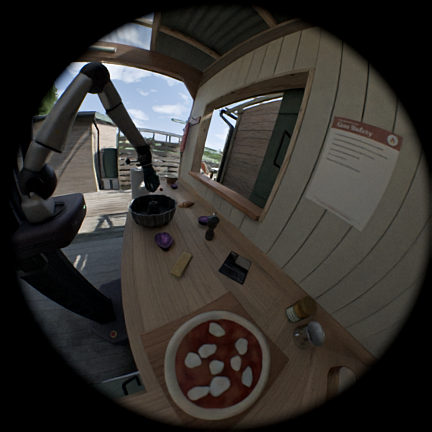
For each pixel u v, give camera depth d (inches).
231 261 16.89
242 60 12.25
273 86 11.87
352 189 6.99
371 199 5.40
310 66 4.94
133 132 11.49
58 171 38.26
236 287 13.34
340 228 8.49
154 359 3.98
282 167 13.46
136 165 103.74
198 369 4.16
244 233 21.22
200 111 30.22
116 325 14.07
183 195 36.48
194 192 36.78
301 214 12.39
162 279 11.47
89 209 54.55
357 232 6.87
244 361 5.16
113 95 5.34
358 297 5.74
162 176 123.44
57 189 43.02
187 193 39.10
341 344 4.90
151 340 5.27
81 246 31.81
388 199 3.85
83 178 61.37
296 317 8.61
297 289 12.30
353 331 4.62
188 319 8.11
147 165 17.44
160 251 15.02
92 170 65.14
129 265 11.12
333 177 8.52
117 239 46.86
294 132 10.83
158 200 23.82
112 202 72.94
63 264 7.03
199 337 6.69
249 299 12.03
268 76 10.15
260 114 41.14
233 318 8.88
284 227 15.06
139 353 4.06
